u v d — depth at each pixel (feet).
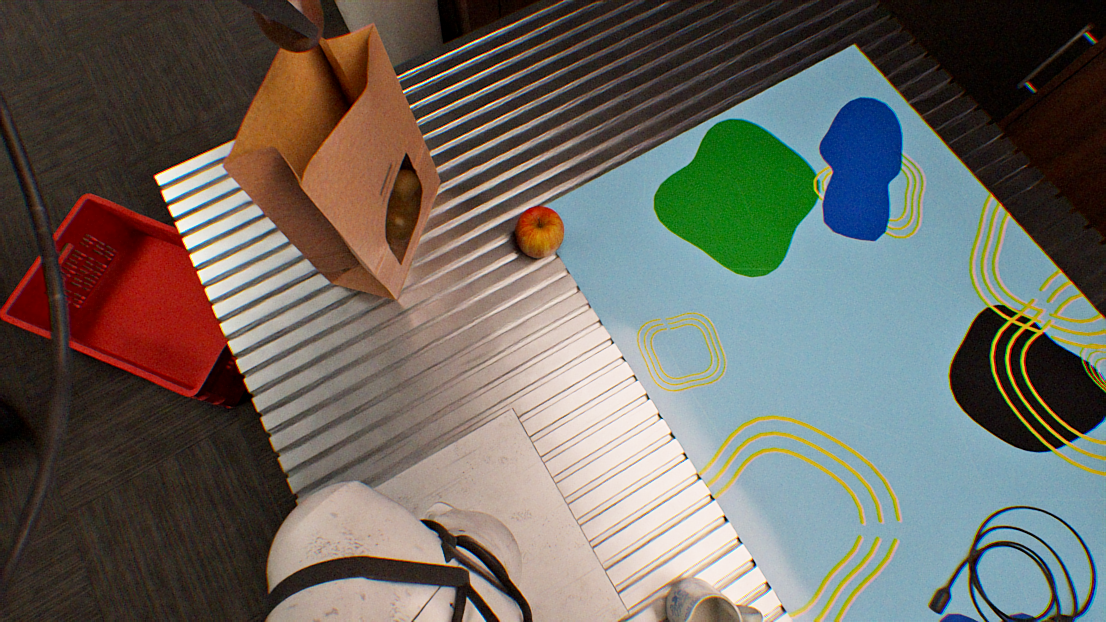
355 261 2.757
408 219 2.844
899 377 2.807
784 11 3.478
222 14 6.860
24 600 4.957
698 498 2.631
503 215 3.055
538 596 2.460
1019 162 3.178
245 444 5.367
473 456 2.631
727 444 2.703
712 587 2.358
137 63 6.638
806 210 3.075
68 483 5.248
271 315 2.894
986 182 3.139
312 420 2.720
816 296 2.929
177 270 5.826
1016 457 2.698
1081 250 3.022
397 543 1.383
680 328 2.871
